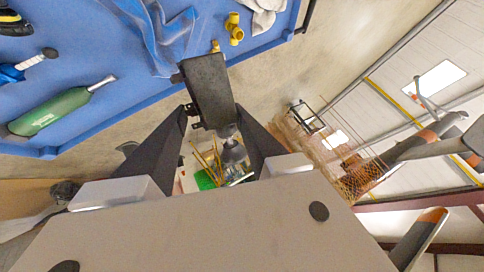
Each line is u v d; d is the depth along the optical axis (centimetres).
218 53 8.5
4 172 97.5
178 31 25.3
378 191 505.0
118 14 20.7
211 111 10.5
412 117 367.4
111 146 144.7
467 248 320.5
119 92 32.0
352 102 499.3
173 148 8.6
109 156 155.9
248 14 32.4
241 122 11.8
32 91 22.2
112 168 178.4
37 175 119.0
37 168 113.1
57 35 18.7
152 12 21.9
